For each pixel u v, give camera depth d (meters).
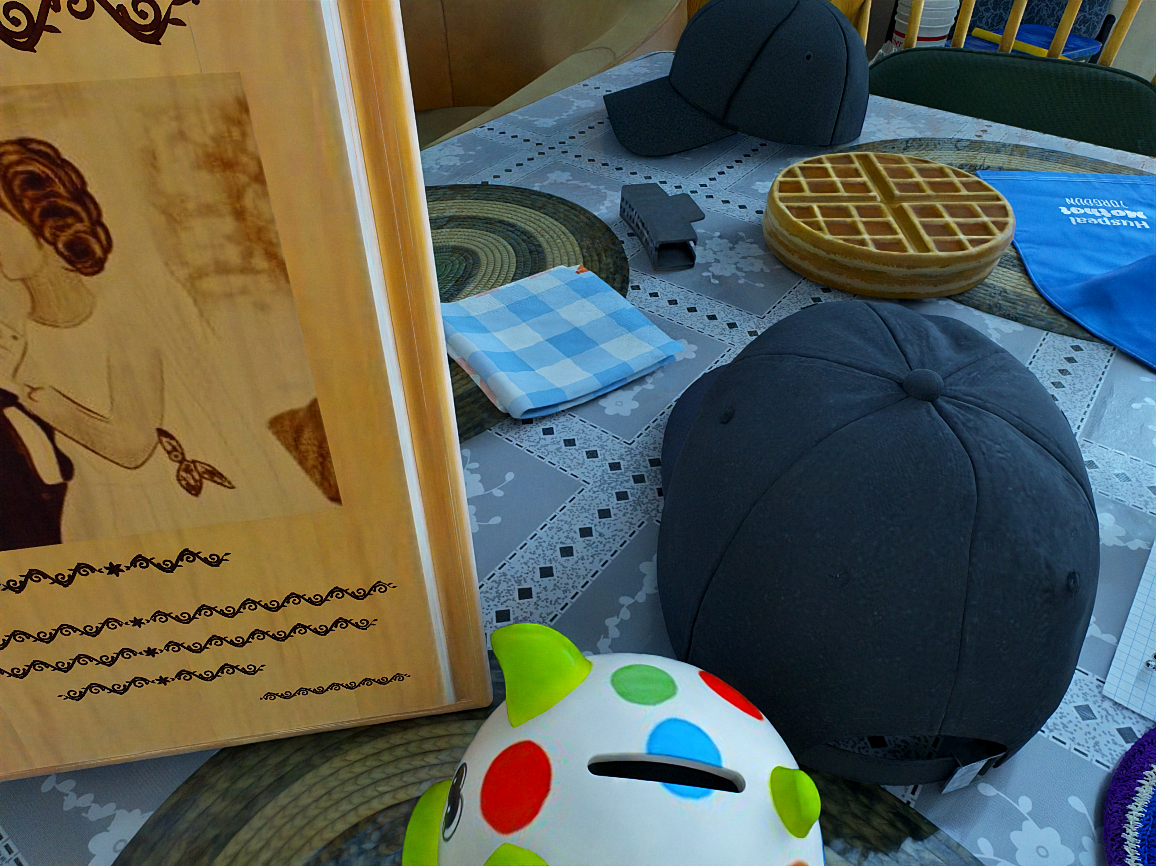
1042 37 1.592
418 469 0.257
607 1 1.445
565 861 0.191
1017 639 0.252
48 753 0.288
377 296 0.223
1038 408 0.285
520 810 0.202
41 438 0.227
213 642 0.274
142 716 0.286
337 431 0.241
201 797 0.303
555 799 0.200
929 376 0.277
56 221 0.199
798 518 0.267
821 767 0.302
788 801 0.202
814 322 0.320
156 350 0.220
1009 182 0.686
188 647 0.273
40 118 0.188
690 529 0.314
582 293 0.549
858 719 0.268
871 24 1.973
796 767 0.226
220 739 0.298
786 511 0.270
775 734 0.232
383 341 0.229
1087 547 0.266
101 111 0.189
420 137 1.562
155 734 0.291
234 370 0.226
